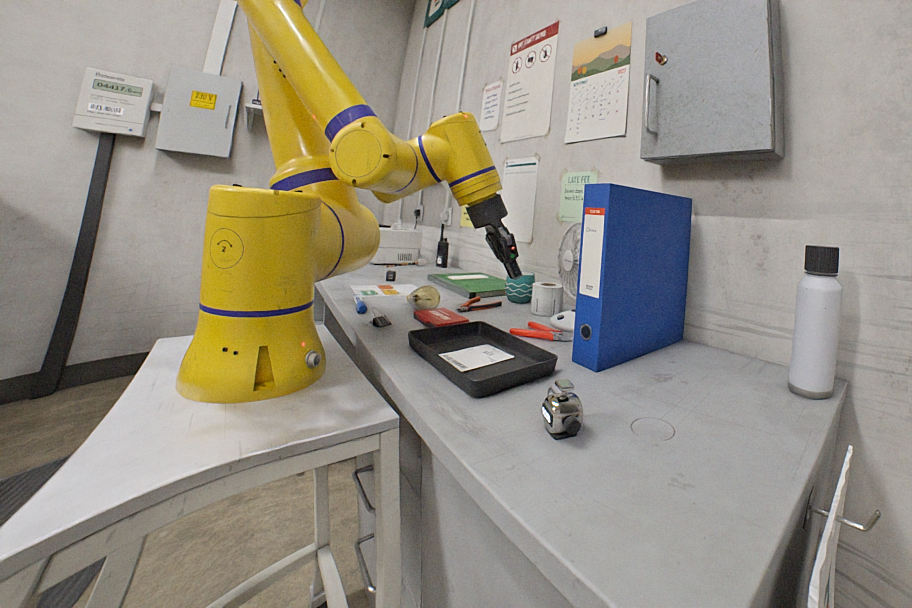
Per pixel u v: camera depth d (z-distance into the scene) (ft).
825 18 2.094
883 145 1.827
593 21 3.654
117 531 0.793
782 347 2.104
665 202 2.368
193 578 2.344
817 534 1.676
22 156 4.128
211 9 5.421
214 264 1.302
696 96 2.420
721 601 0.619
